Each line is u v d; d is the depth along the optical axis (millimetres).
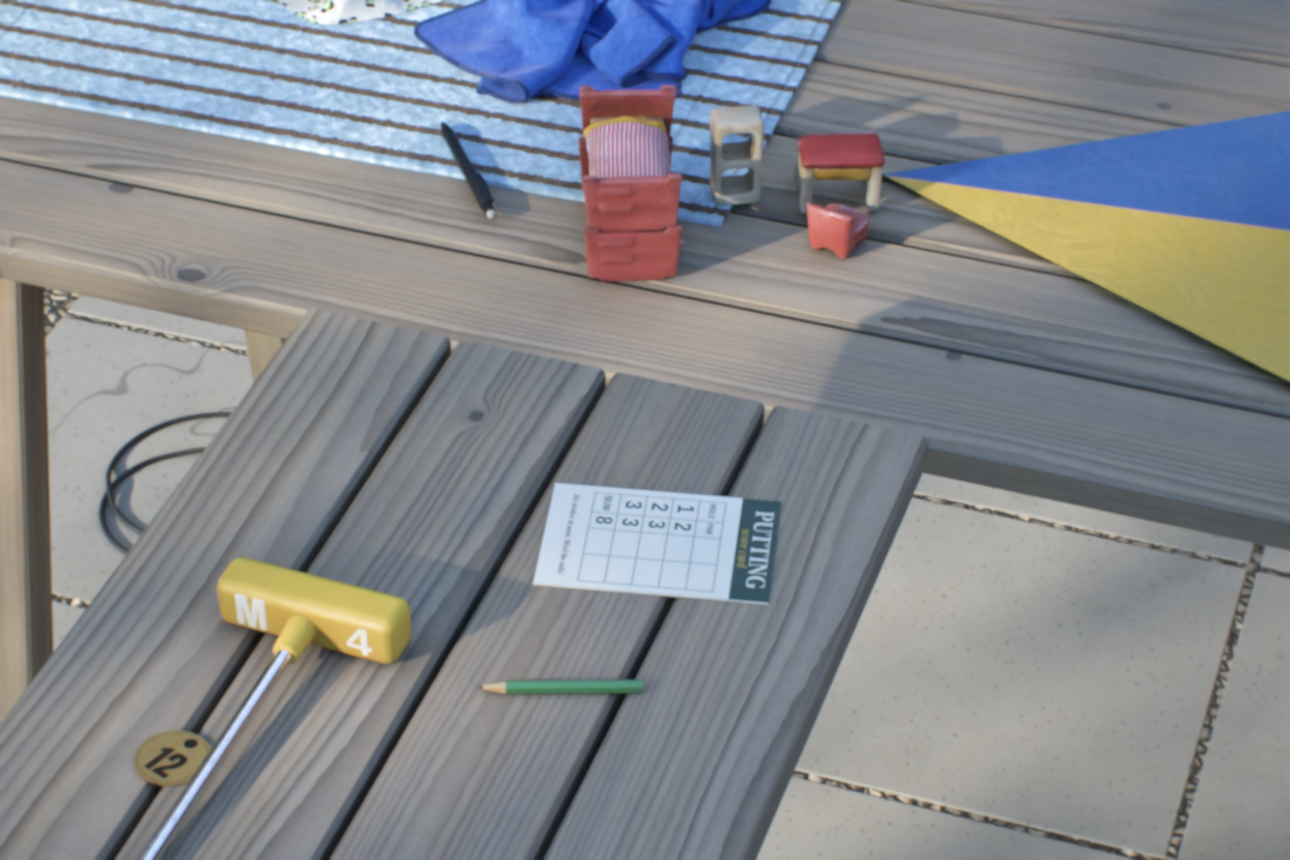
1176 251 2328
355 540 1751
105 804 1581
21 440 2588
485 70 2513
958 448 2149
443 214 2371
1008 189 2396
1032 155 2435
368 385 1867
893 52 2573
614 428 1837
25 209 2368
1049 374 2217
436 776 1600
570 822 1574
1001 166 2423
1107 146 2446
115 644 1678
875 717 3051
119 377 3481
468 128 2462
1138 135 2459
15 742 1616
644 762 1610
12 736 1620
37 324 2566
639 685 1649
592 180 2243
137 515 3287
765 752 1617
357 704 1642
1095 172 2416
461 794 1589
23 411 2576
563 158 2429
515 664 1669
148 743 1614
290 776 1598
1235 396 2199
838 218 2301
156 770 1598
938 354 2234
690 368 2217
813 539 1757
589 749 1623
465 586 1720
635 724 1633
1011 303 2287
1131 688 3090
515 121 2471
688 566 1734
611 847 1561
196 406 3440
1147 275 2303
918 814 2944
